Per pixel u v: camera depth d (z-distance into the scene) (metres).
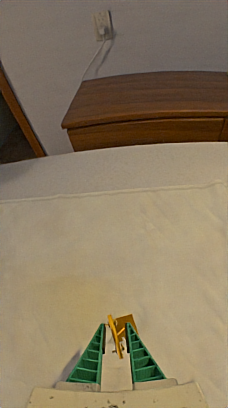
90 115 0.495
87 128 0.498
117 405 0.051
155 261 0.247
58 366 0.178
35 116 0.918
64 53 0.643
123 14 0.508
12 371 0.174
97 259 0.264
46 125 0.973
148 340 0.186
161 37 0.575
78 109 0.537
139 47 0.620
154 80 0.615
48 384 0.164
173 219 0.283
